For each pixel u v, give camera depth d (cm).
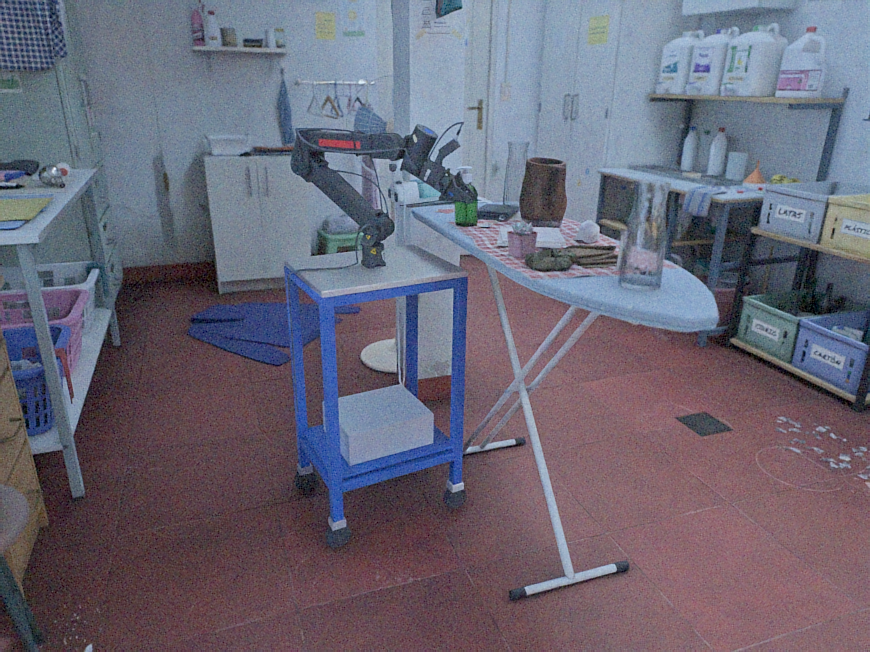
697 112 389.1
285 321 345.1
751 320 309.5
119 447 231.4
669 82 363.8
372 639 153.9
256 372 290.3
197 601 164.6
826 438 242.6
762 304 302.0
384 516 196.5
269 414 254.6
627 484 213.4
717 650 152.5
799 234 279.7
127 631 155.8
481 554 181.4
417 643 153.0
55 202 214.8
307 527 191.4
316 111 411.7
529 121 462.4
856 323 295.0
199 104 388.3
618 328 346.1
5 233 173.3
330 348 161.2
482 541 186.4
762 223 297.3
